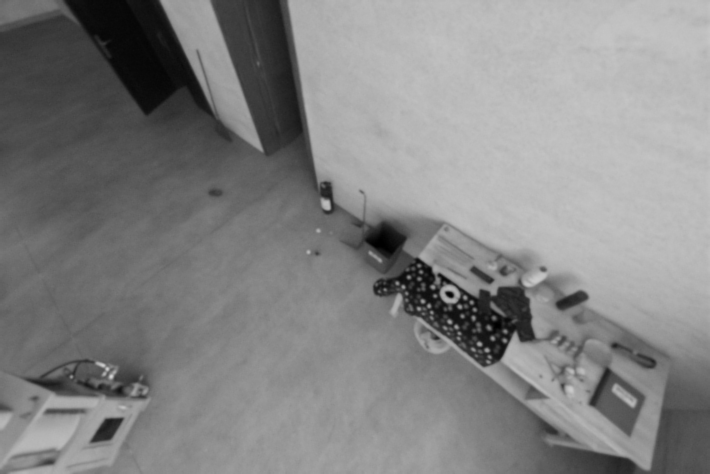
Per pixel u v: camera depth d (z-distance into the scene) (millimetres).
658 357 1563
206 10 2501
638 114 1019
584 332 1646
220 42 2693
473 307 1739
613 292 1554
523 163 1429
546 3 996
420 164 1929
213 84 3451
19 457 1409
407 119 1754
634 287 1453
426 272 1883
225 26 2468
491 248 1987
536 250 1728
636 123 1038
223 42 2655
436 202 2068
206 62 3186
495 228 1840
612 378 1495
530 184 1477
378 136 2035
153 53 4191
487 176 1625
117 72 3776
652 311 1471
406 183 2162
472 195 1793
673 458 1630
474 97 1382
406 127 1801
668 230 1188
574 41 1010
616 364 1547
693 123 941
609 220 1324
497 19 1120
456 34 1256
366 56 1659
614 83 1009
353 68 1785
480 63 1266
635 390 1462
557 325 1672
